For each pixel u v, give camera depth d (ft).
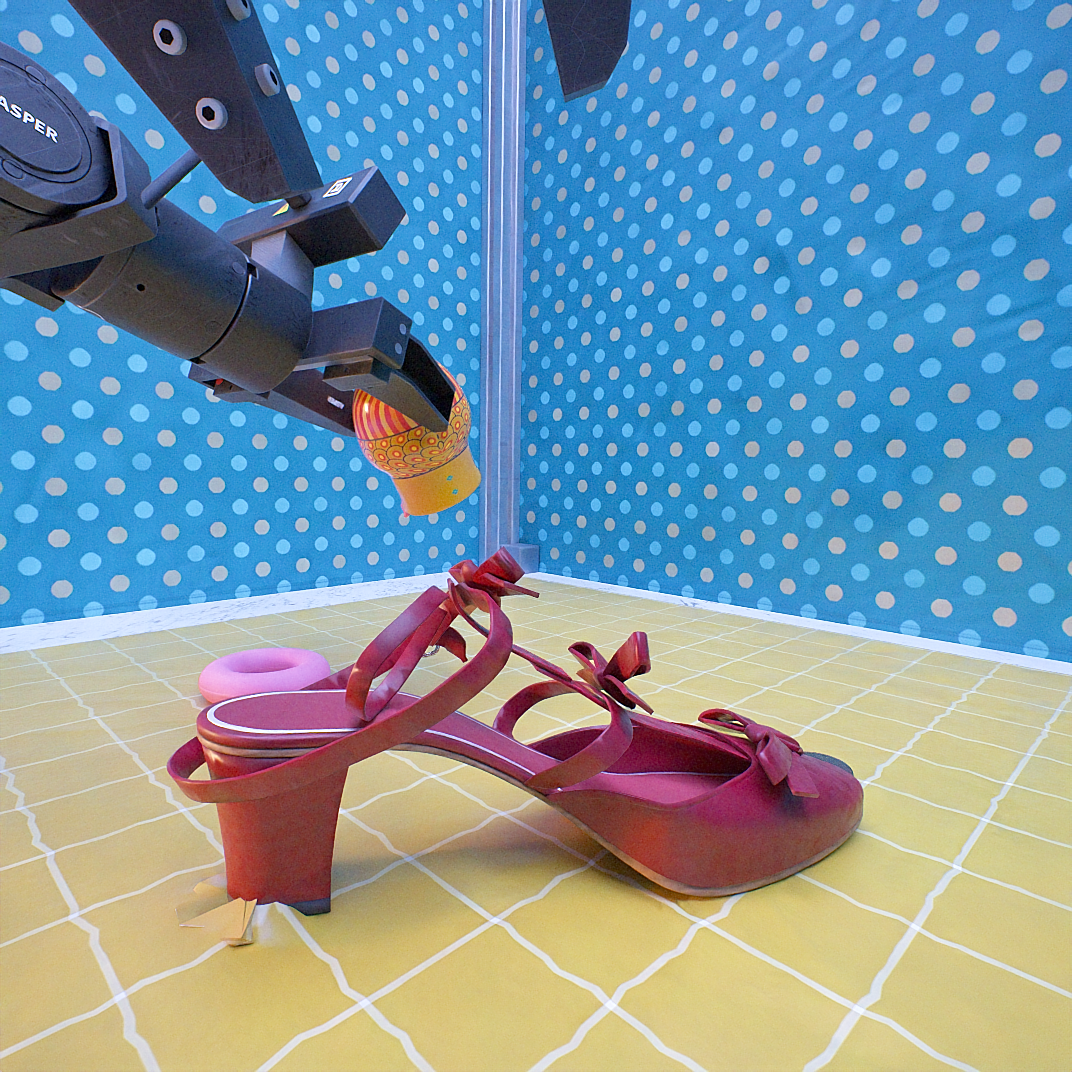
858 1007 0.597
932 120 1.833
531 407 2.961
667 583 2.525
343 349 1.035
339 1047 0.547
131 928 0.674
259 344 1.035
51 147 0.774
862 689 1.460
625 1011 0.588
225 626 1.918
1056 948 0.675
